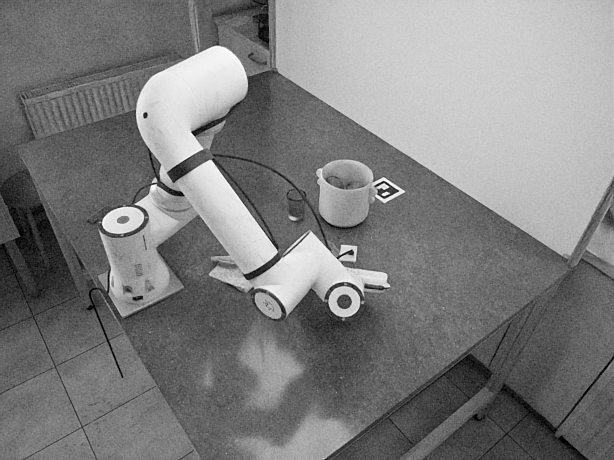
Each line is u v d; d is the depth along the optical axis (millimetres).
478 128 1503
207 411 1062
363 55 1776
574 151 1287
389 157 1786
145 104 850
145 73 2534
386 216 1548
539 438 1957
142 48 2579
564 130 1287
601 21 1112
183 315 1246
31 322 2292
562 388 1756
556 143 1319
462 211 1577
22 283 2462
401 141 1796
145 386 2074
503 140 1449
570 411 1793
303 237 989
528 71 1302
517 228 1525
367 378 1132
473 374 2163
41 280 2481
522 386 1917
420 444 1702
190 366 1141
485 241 1478
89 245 1417
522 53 1296
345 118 1978
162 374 1123
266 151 1791
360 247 1444
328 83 2001
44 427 1929
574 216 1361
